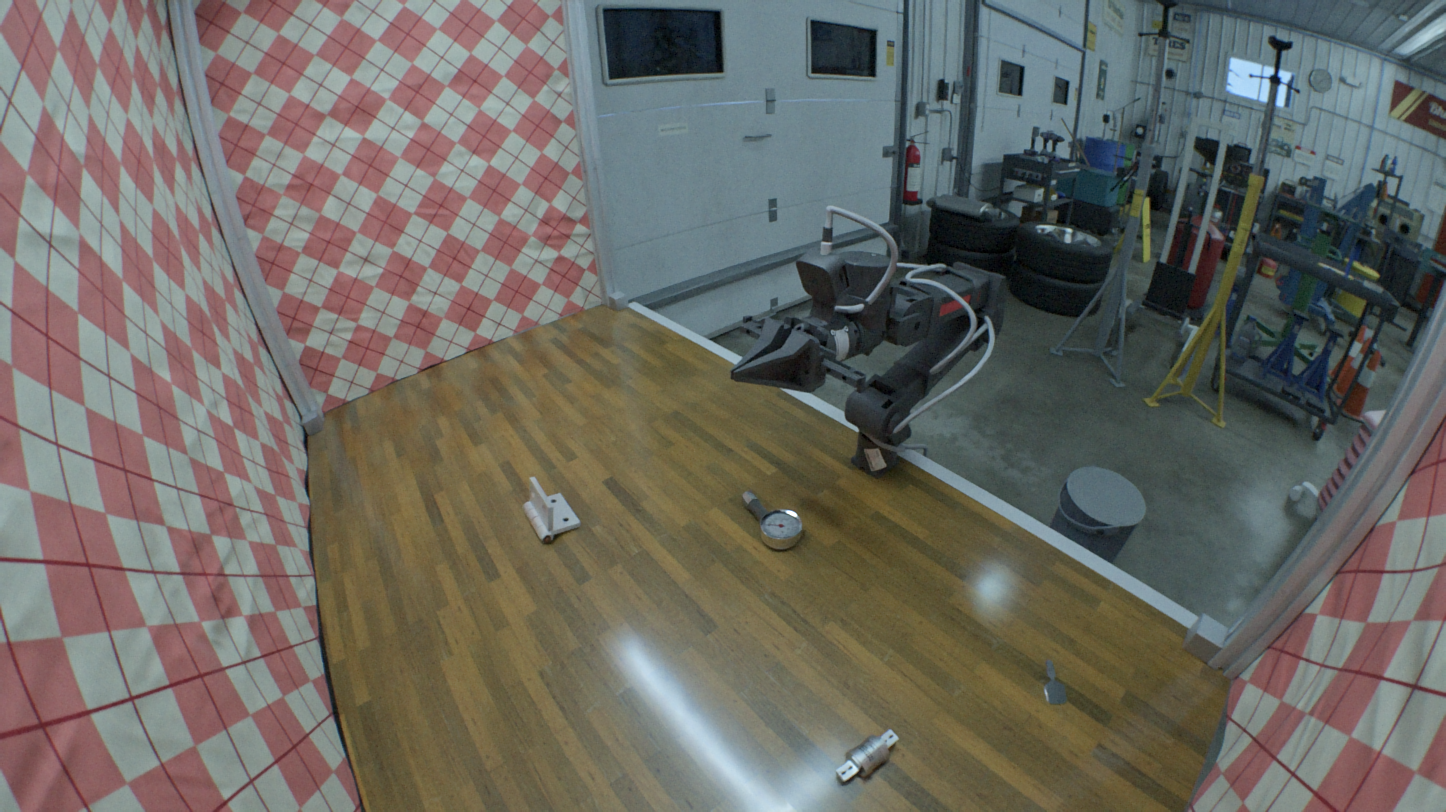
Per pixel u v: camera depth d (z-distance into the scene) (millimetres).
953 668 497
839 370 499
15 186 132
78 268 220
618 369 1049
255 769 250
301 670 426
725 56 2097
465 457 829
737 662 523
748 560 639
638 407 931
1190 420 2088
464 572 626
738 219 2618
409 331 1049
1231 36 4764
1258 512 1550
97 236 254
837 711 470
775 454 808
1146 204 4012
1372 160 3838
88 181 235
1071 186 4521
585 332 1206
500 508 726
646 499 736
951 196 3340
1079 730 415
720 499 731
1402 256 2991
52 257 184
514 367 1083
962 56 3287
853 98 2743
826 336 518
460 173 968
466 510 723
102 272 260
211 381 492
